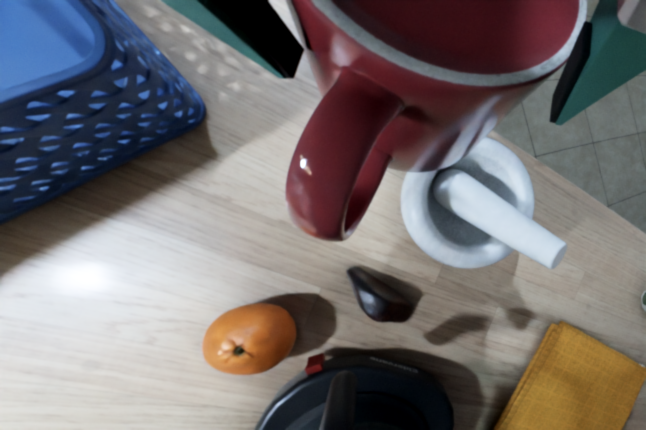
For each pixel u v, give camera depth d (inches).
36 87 3.42
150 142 6.31
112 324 6.21
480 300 13.40
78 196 5.71
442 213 11.28
